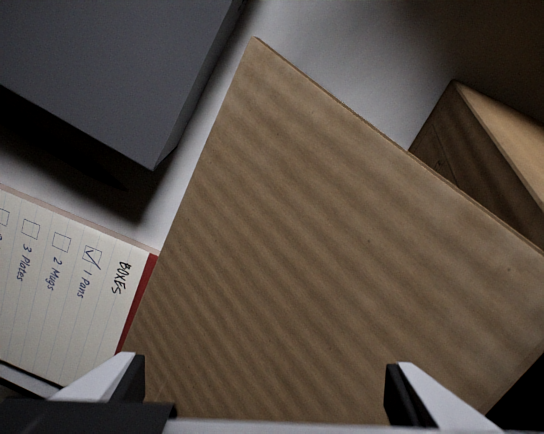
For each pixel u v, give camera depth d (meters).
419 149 0.268
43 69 0.263
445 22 0.264
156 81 0.255
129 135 0.270
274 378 0.167
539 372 0.337
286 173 0.161
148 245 0.352
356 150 0.141
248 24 0.281
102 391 0.085
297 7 0.273
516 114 0.252
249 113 0.173
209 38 0.242
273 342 0.167
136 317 0.230
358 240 0.141
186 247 0.200
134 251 0.347
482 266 0.117
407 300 0.131
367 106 0.288
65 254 0.357
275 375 0.166
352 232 0.142
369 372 0.140
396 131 0.292
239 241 0.177
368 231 0.138
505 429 0.362
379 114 0.289
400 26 0.269
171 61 0.250
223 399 0.186
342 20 0.272
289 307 0.161
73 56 0.257
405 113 0.287
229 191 0.181
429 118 0.278
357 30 0.273
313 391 0.155
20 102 0.323
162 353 0.215
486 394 0.117
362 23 0.271
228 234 0.182
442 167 0.220
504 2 0.256
